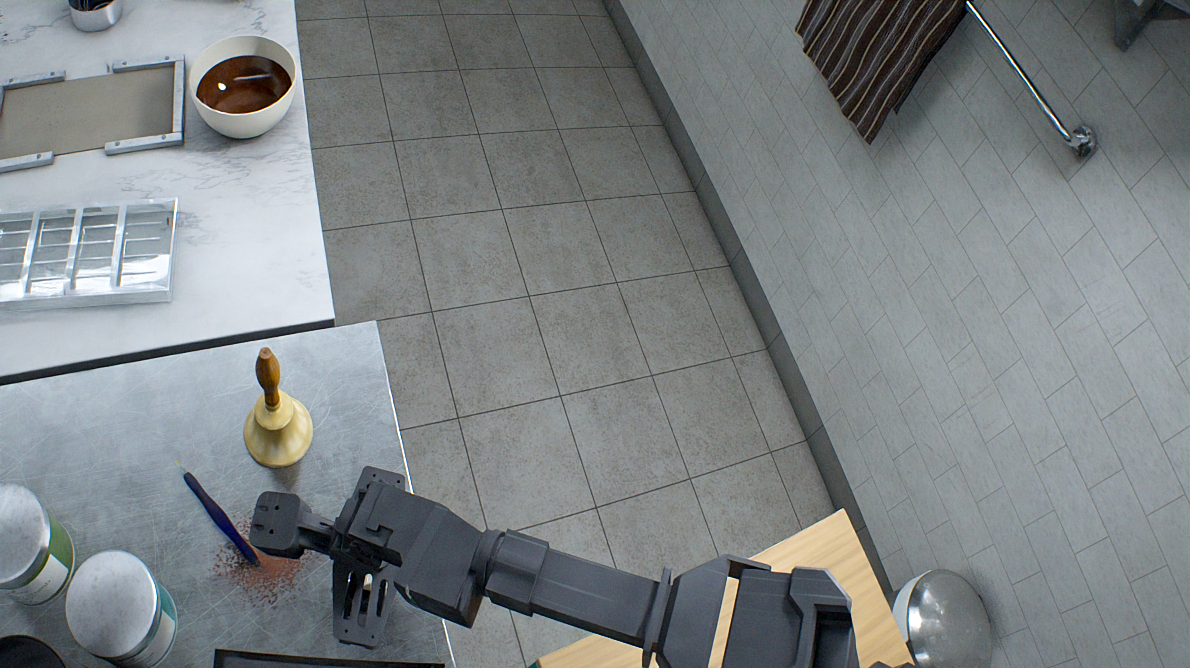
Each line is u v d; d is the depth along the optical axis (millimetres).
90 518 651
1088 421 1270
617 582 489
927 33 1418
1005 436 1471
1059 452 1341
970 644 1439
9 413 667
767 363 2238
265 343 815
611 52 2787
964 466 1589
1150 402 1137
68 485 658
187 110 942
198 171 899
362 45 2398
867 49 1590
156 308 788
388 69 2375
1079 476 1298
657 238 2354
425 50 2476
